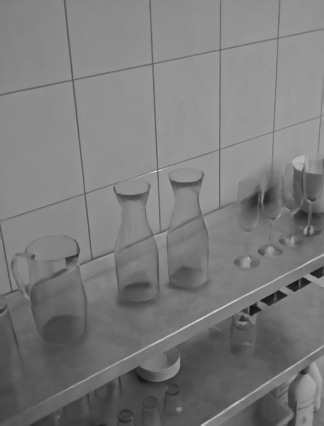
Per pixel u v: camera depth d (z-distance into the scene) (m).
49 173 1.229
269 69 1.536
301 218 1.598
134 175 1.373
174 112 1.385
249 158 1.604
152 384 1.472
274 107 1.601
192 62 1.368
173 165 1.439
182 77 1.365
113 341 1.157
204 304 1.257
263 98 1.559
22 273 1.270
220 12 1.372
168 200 1.468
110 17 1.196
